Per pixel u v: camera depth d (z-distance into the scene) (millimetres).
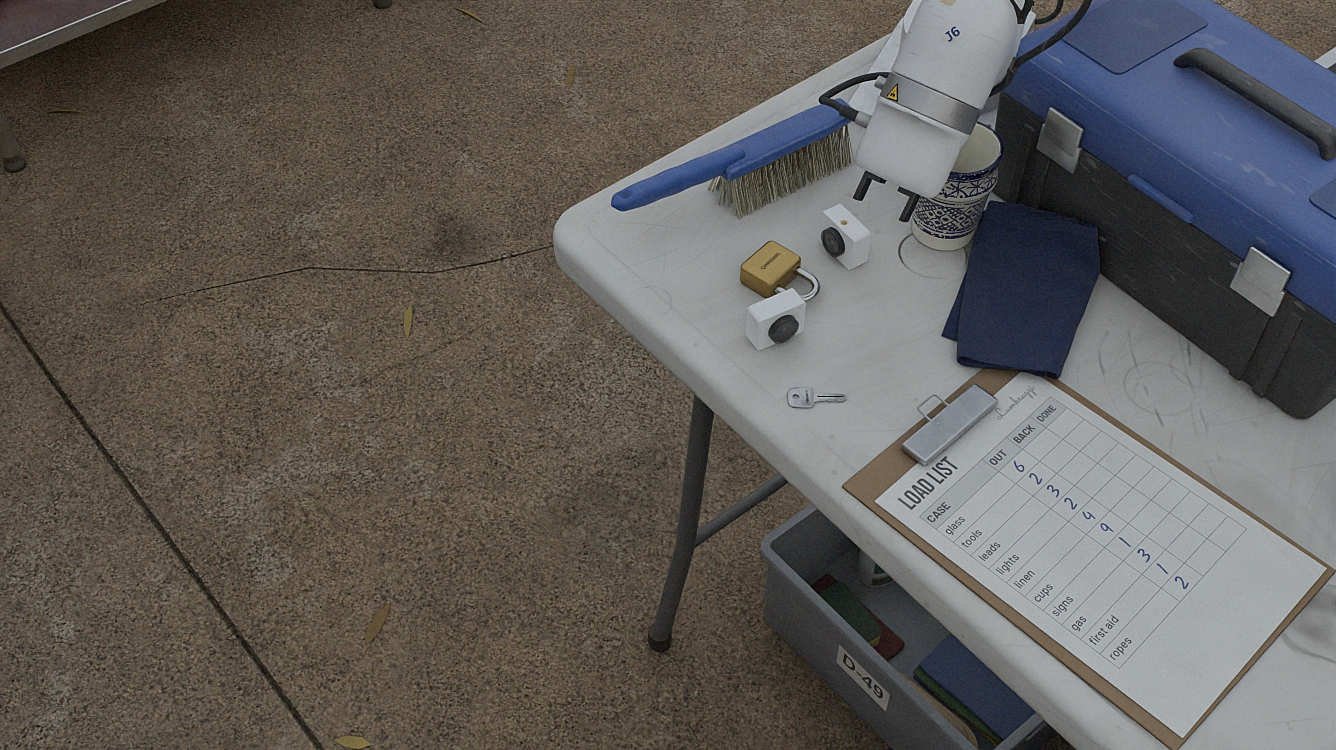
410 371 2248
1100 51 1288
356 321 2316
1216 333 1270
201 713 1870
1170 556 1152
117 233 2445
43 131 2616
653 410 2199
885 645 1923
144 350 2275
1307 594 1130
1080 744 1080
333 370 2249
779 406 1257
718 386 1274
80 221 2464
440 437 2164
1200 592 1130
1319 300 1154
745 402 1259
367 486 2105
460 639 1942
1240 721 1063
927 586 1147
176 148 2587
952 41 1060
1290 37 2809
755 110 1515
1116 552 1154
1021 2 1126
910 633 1945
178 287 2364
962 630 1137
